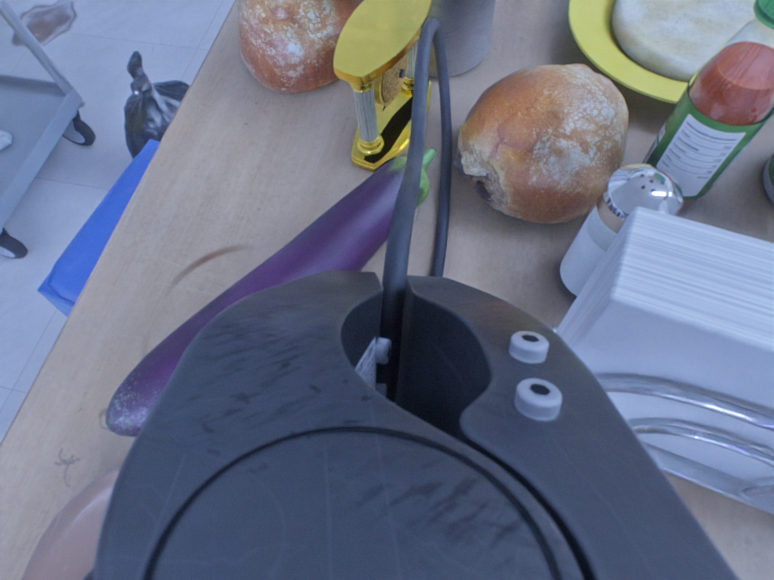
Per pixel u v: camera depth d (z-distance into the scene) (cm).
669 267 15.7
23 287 119.4
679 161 27.4
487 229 31.6
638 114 34.6
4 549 25.7
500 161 28.8
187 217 33.5
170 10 158.5
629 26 35.2
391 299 14.3
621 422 7.0
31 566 23.2
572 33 38.3
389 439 6.3
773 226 30.4
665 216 16.5
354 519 5.2
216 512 5.1
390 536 5.0
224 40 40.6
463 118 35.5
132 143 114.3
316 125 36.2
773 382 15.8
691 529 5.4
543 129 27.9
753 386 16.4
